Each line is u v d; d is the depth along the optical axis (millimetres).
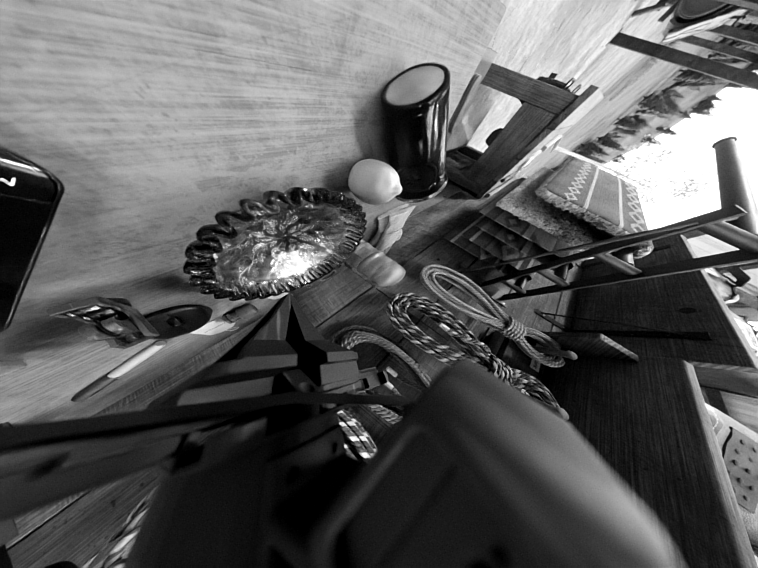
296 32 93
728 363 338
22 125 68
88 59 66
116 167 91
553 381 405
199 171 115
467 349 354
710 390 1425
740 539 172
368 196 198
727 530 177
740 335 361
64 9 57
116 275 134
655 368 311
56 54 62
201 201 130
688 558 178
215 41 80
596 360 383
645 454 244
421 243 722
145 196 108
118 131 83
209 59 82
